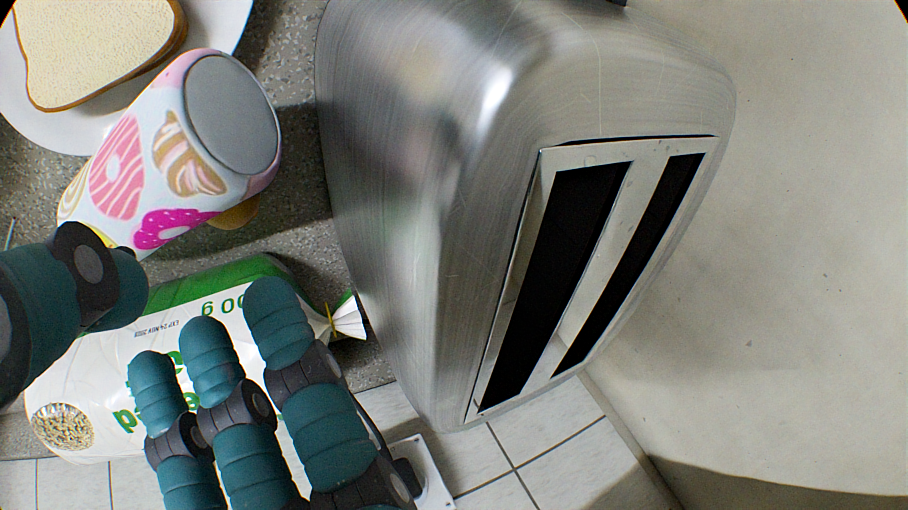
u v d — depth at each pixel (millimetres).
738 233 225
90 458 158
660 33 78
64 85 91
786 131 166
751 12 152
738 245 227
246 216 205
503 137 72
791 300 189
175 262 235
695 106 94
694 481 286
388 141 92
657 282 313
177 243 226
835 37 102
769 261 203
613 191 108
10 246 125
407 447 305
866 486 106
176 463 60
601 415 384
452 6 72
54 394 136
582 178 120
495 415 230
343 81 122
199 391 69
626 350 366
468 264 97
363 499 57
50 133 106
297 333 78
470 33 67
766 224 200
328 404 70
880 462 99
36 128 97
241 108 127
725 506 245
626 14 77
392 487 61
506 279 110
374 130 99
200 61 102
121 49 103
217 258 255
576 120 77
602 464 337
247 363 199
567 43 63
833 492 135
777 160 180
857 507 107
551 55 63
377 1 102
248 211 205
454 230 86
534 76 64
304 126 222
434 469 293
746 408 231
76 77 94
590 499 306
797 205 173
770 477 201
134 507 204
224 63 117
